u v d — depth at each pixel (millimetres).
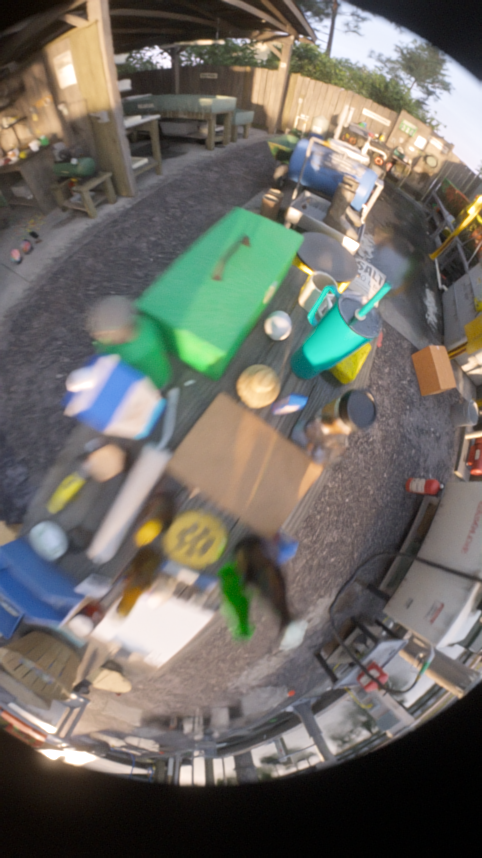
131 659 306
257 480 475
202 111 1783
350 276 975
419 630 344
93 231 1827
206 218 1867
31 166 1312
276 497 465
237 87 2372
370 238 1944
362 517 1169
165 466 445
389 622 821
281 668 770
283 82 1659
